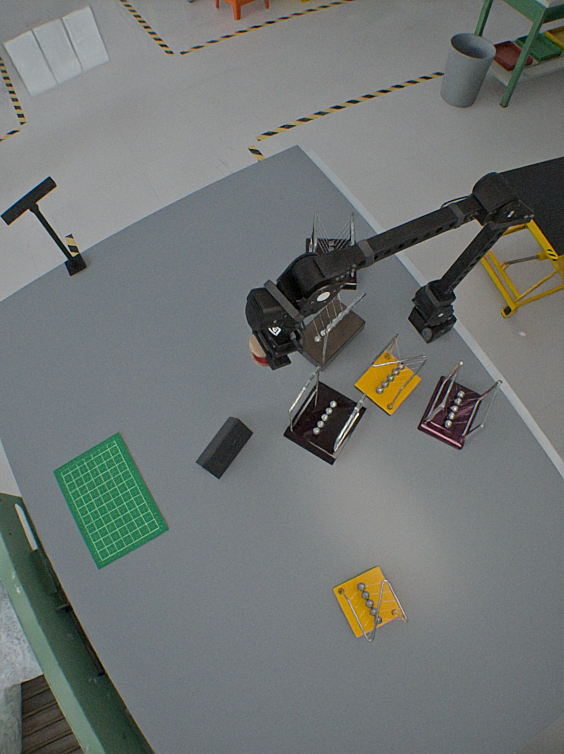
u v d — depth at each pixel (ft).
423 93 9.283
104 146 8.893
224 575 3.687
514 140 8.830
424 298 3.808
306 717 3.302
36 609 3.619
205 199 4.890
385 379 4.138
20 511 6.550
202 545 3.766
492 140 8.812
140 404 4.162
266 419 4.104
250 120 9.000
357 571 3.684
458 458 3.965
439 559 3.697
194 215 4.822
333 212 4.803
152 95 9.391
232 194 4.904
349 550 3.740
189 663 3.452
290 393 4.176
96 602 3.606
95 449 4.025
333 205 4.833
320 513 3.841
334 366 4.251
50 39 10.492
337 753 3.196
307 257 2.552
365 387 4.117
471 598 3.583
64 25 10.700
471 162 8.588
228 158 8.647
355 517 3.825
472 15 10.493
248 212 4.818
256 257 4.633
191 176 8.515
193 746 3.220
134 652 3.475
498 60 8.850
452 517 3.805
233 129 8.919
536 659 3.386
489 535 3.746
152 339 4.364
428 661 3.428
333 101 9.172
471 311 7.509
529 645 3.429
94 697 3.822
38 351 4.350
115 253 4.691
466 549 3.716
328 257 2.542
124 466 3.976
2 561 3.685
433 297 3.713
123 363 4.292
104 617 3.566
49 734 3.720
